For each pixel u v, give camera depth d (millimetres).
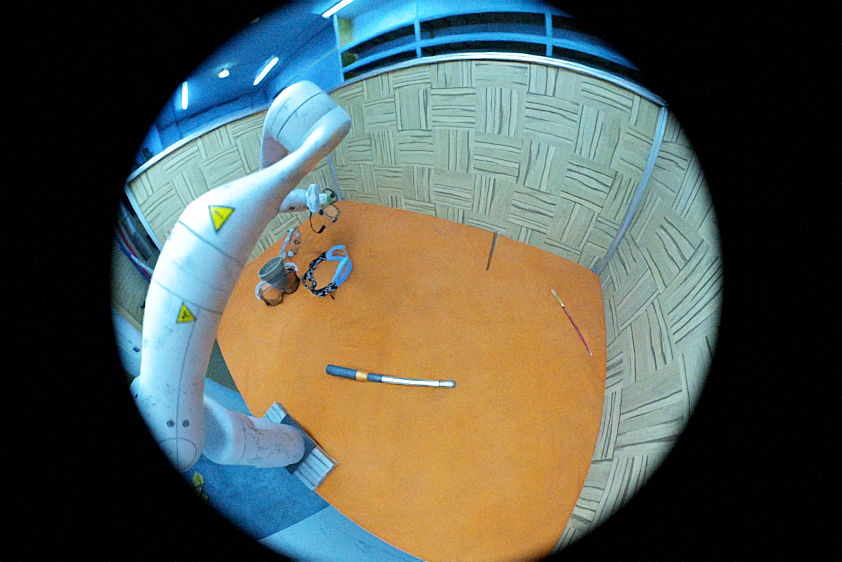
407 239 782
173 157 255
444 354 449
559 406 315
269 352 455
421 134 643
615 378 285
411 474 261
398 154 759
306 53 2943
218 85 2104
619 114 221
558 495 167
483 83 396
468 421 333
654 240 255
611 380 297
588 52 792
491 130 508
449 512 193
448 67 397
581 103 279
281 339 488
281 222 874
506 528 144
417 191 853
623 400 219
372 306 562
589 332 429
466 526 164
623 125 234
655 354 182
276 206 164
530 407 331
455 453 287
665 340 165
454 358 440
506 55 281
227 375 814
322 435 313
